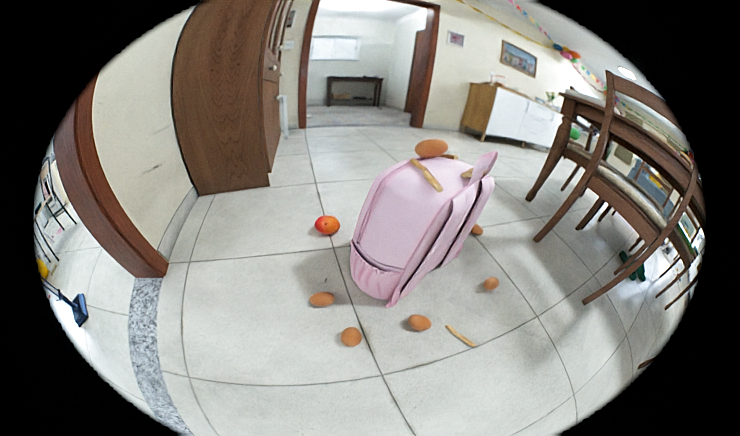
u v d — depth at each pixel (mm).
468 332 430
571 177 1083
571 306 459
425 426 197
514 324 437
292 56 1152
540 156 2005
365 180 995
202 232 644
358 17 1812
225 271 529
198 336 344
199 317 391
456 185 305
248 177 839
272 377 301
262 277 532
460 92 1784
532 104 1564
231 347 346
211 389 219
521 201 976
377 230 366
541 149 2469
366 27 2150
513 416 165
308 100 3490
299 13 670
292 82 1396
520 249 682
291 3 359
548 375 265
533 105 1576
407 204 315
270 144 853
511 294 523
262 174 849
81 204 172
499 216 842
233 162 759
